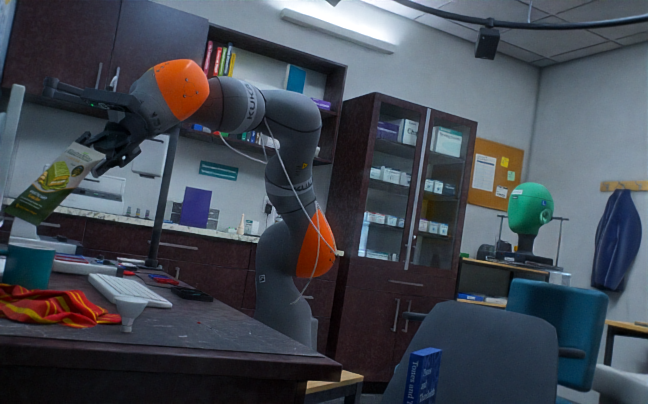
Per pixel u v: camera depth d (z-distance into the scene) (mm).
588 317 2269
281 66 4156
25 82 3164
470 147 4316
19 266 1081
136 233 3161
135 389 832
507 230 5066
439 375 1580
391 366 4014
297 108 1573
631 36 4313
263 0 4111
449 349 1596
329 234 1769
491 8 4220
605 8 3949
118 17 3682
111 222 3106
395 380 1624
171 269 3241
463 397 1524
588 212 4543
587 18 4137
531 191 2356
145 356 824
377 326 3962
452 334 1610
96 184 3147
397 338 4031
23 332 816
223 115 1421
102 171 1132
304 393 947
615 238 4172
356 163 4024
